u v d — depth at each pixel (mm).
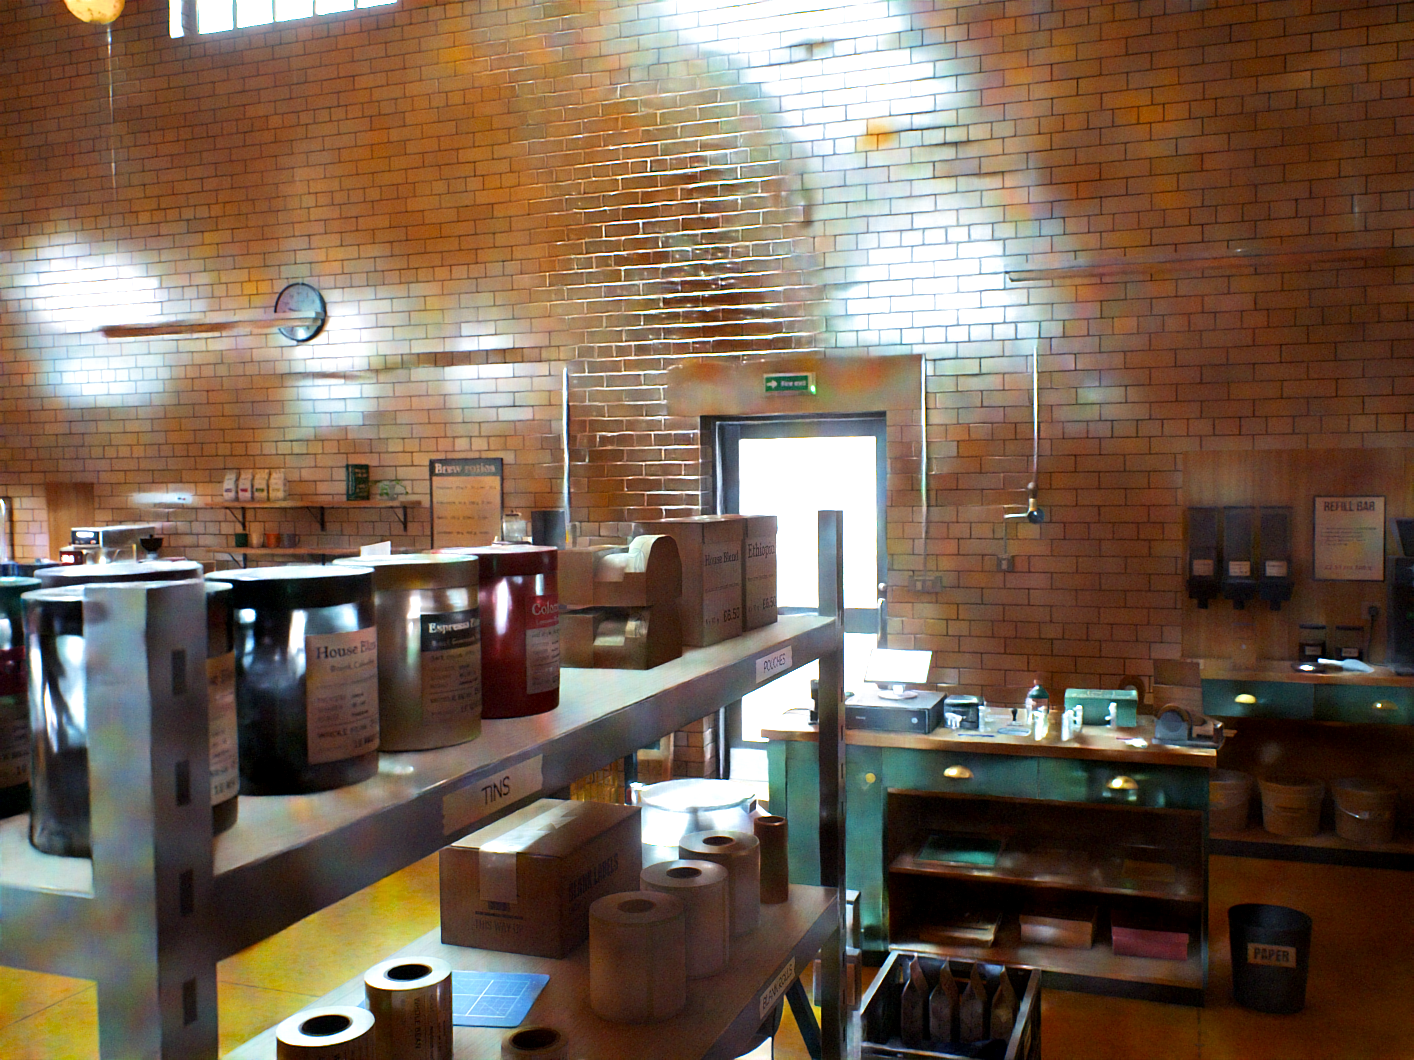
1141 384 6555
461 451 7950
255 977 4775
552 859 1446
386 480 8149
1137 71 6488
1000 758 4536
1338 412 6248
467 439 7931
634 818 1635
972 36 6761
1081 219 6616
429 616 870
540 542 1809
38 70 8972
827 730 1689
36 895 587
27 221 9074
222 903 602
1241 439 6404
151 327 7193
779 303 7197
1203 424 6462
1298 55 6232
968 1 6759
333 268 8208
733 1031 1281
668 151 7381
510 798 856
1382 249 5052
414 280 8006
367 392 8166
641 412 7519
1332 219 6216
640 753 7465
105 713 565
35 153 9018
